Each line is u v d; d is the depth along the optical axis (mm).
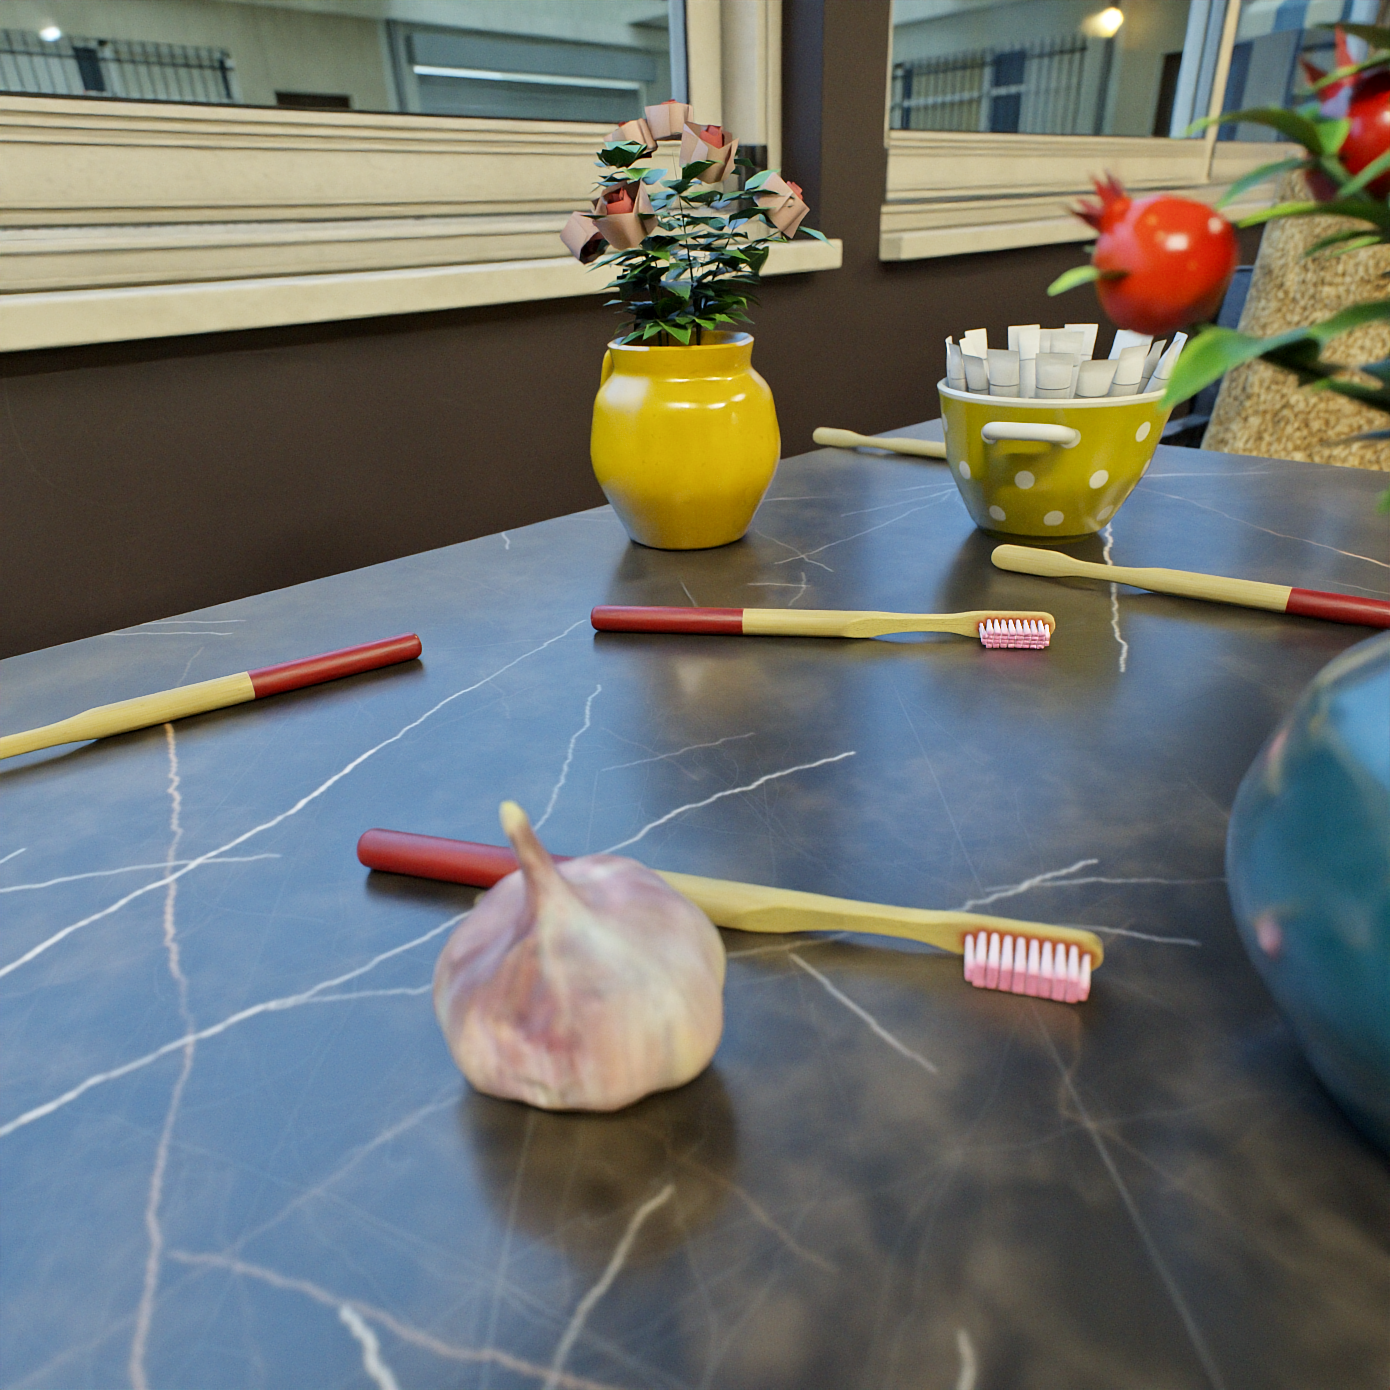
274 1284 168
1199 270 151
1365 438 166
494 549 543
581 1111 197
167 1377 155
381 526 904
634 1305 161
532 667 395
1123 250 155
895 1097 197
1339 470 616
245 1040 218
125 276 756
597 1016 175
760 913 238
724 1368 152
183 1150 193
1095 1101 194
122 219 787
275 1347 158
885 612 405
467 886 265
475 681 385
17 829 301
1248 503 560
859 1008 219
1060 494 481
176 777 326
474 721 354
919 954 234
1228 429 1151
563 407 1015
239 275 813
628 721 349
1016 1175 180
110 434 728
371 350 852
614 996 176
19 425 687
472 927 195
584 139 1068
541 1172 184
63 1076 211
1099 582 456
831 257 1200
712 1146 188
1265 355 159
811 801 296
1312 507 547
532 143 1029
